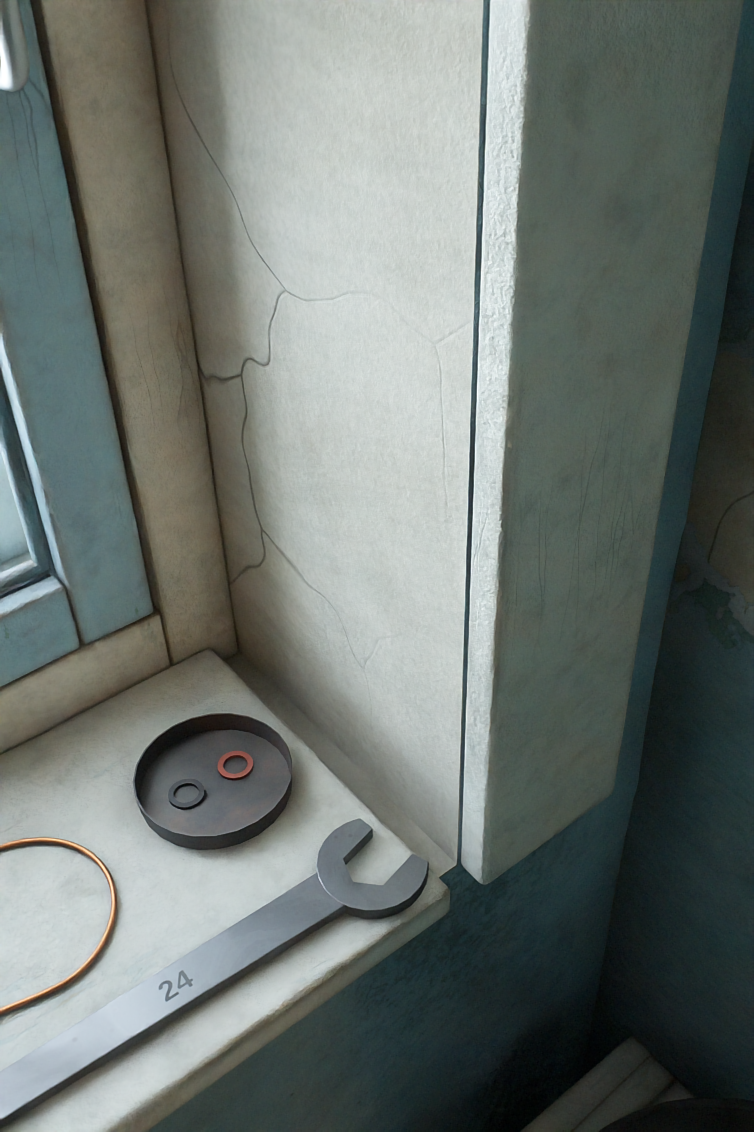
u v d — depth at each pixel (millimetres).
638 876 709
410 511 466
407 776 577
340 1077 614
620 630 515
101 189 491
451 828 561
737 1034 695
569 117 333
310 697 638
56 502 558
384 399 446
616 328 399
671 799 648
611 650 519
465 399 403
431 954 607
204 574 644
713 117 375
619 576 489
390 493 473
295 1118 603
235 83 437
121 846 564
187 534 621
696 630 571
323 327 460
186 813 578
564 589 466
